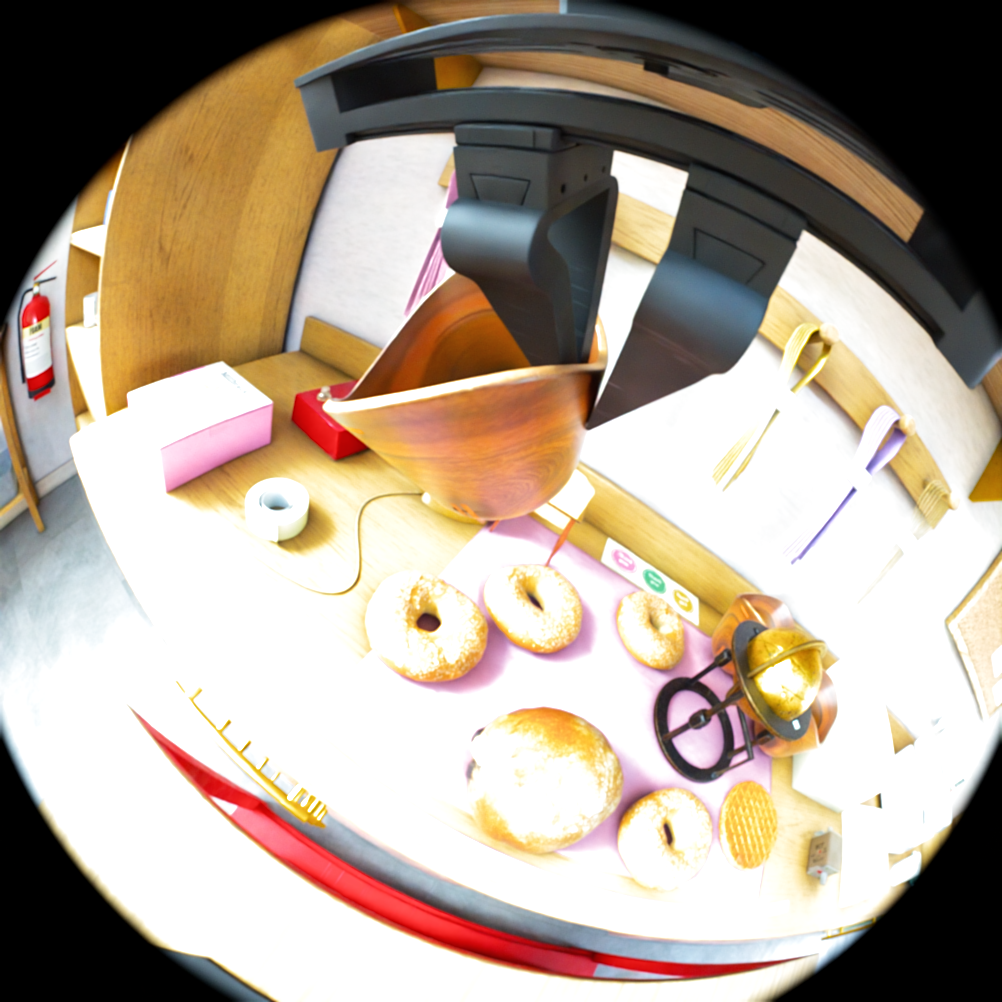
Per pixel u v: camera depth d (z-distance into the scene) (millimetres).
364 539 311
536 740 187
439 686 246
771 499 368
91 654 607
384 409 80
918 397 212
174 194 171
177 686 223
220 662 185
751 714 221
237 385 308
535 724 198
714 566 424
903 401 228
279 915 134
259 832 519
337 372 505
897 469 254
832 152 91
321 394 365
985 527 189
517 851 176
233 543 249
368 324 469
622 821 202
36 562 584
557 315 75
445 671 238
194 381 284
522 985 142
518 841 155
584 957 493
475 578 331
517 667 282
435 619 285
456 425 87
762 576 415
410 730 214
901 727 359
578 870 173
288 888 158
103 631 681
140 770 156
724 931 134
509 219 51
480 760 191
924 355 184
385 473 384
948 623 260
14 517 553
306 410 357
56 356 544
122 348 250
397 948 150
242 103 130
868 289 195
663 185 248
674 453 399
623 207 269
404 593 258
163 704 686
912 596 302
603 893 162
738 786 249
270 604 232
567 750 181
